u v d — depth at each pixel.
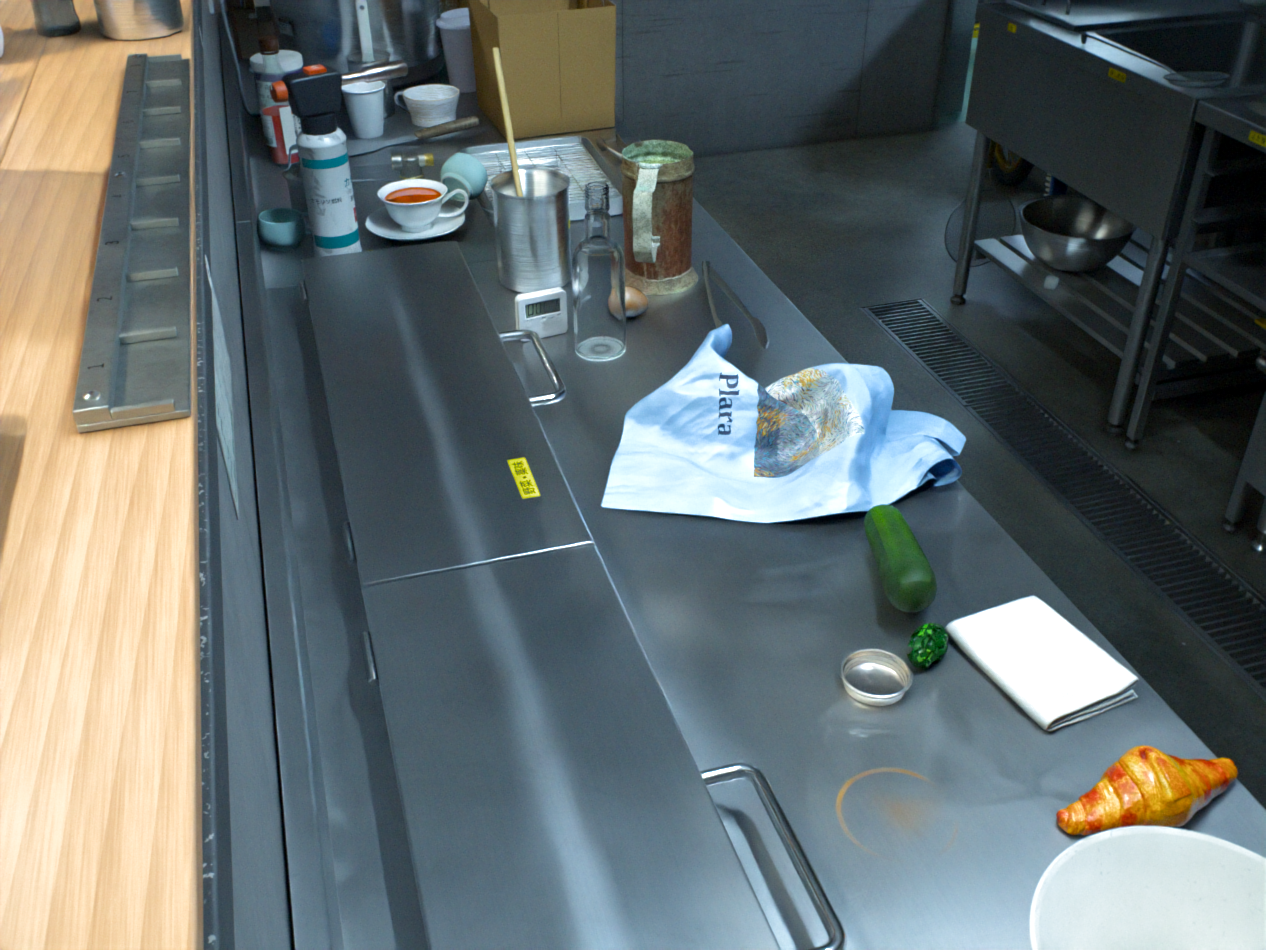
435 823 0.845
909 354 3.170
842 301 3.430
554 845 0.828
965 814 0.908
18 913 0.347
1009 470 2.717
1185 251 2.505
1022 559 1.163
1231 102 2.332
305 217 1.837
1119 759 0.913
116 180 0.799
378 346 1.429
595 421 1.378
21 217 0.780
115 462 0.541
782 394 1.309
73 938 0.340
